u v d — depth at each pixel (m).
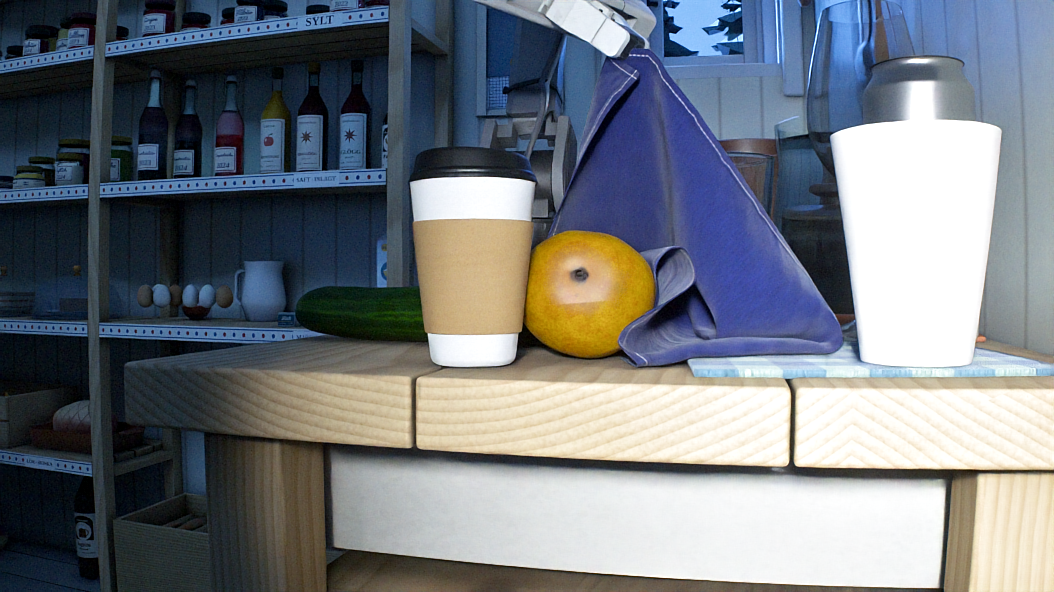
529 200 0.420
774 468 0.442
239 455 0.436
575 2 0.471
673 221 0.485
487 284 0.405
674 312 0.540
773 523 0.441
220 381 0.404
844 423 0.329
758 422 0.338
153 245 2.258
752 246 0.447
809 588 0.467
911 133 0.358
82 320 1.999
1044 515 0.333
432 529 0.492
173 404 0.412
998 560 0.339
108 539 1.929
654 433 0.350
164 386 0.413
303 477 0.452
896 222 0.368
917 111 0.438
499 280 0.408
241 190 1.817
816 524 0.435
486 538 0.484
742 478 0.446
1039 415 0.309
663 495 0.457
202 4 2.219
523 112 0.780
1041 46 0.458
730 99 1.858
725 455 0.342
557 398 0.360
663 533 0.457
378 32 1.866
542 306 0.431
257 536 0.433
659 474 0.458
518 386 0.365
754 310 0.447
